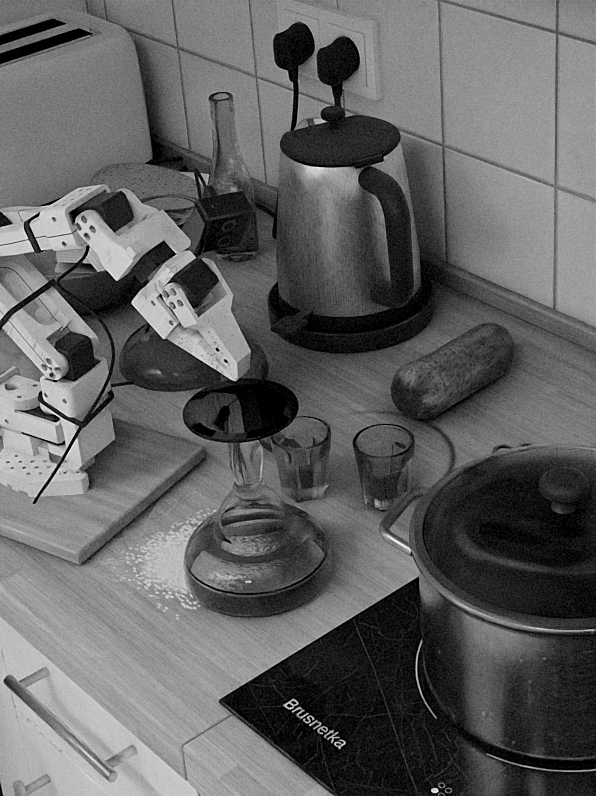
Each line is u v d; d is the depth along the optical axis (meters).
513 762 1.082
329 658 1.186
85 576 1.298
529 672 1.038
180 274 1.188
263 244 1.786
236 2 1.781
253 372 1.482
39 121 1.822
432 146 1.618
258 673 1.184
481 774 1.075
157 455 1.415
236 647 1.210
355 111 1.693
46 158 1.846
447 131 1.592
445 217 1.647
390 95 1.638
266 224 1.829
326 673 1.172
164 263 1.196
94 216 1.198
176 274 1.189
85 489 1.374
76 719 1.335
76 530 1.329
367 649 1.191
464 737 1.106
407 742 1.106
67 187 1.880
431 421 1.455
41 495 1.374
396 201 1.454
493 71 1.507
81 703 1.310
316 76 1.705
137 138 1.923
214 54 1.854
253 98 1.828
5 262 1.322
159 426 1.482
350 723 1.126
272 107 1.807
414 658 1.179
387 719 1.126
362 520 1.335
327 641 1.202
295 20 1.692
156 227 1.220
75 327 1.333
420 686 1.153
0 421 1.396
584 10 1.389
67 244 1.221
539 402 1.468
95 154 1.888
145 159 1.945
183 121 1.963
